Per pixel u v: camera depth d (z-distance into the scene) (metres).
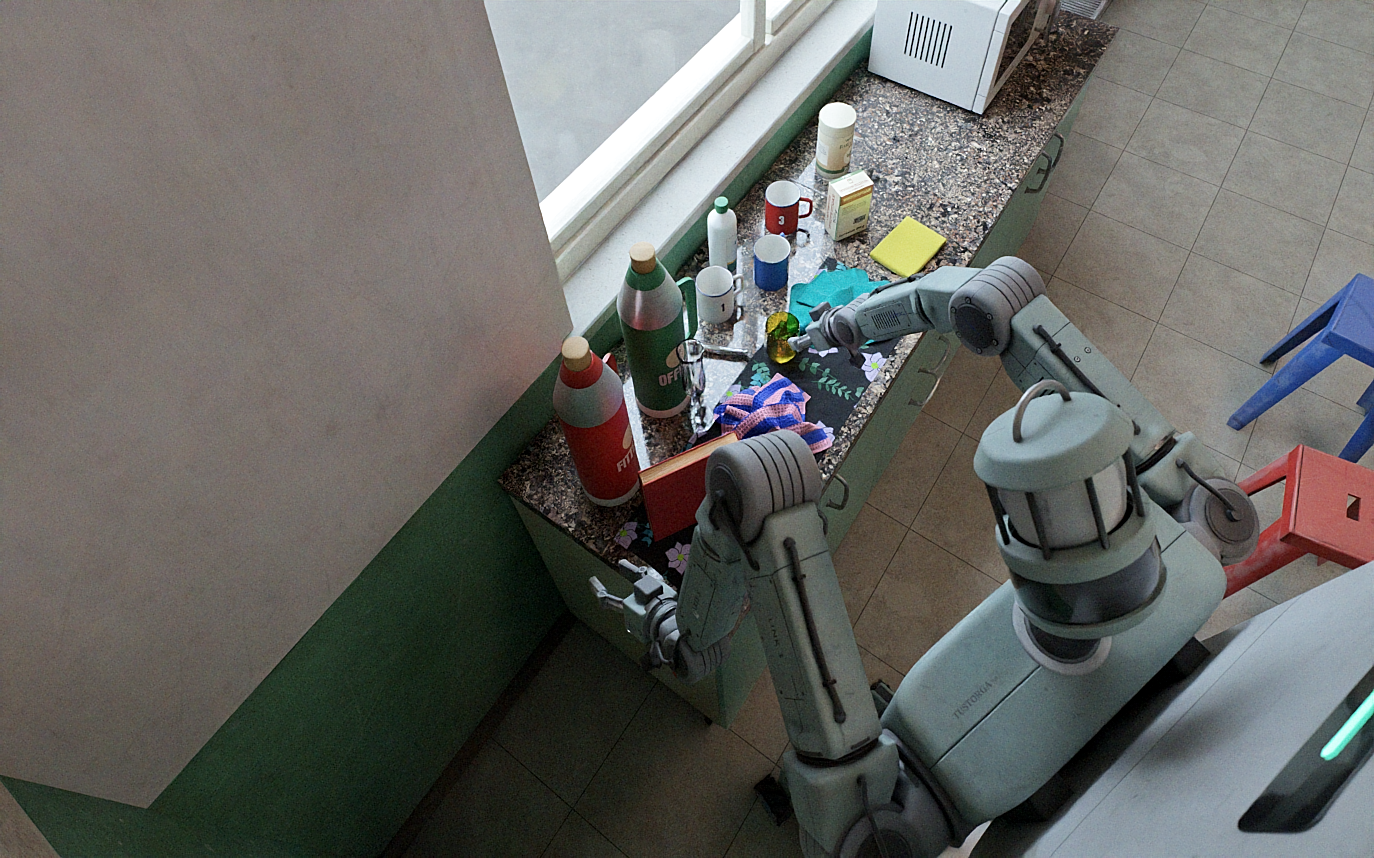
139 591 0.980
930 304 1.100
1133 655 0.778
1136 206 3.016
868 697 0.769
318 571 1.246
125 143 0.744
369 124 0.960
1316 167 3.090
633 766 2.051
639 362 1.468
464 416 1.389
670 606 1.086
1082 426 0.628
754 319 1.731
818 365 1.660
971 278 1.051
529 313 1.416
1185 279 2.823
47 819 0.922
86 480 0.859
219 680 1.167
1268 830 0.428
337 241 0.997
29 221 0.706
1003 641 0.790
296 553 1.186
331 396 1.105
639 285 1.329
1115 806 0.635
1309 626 0.656
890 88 2.124
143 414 0.880
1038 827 0.748
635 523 1.487
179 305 0.859
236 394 0.972
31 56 0.655
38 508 0.828
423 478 1.369
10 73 0.649
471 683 1.883
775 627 0.780
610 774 2.043
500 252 1.274
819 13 2.076
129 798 1.120
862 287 1.719
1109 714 0.754
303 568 1.213
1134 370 2.629
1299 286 2.787
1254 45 3.497
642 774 2.040
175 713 1.122
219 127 0.811
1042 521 0.653
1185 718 0.695
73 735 0.992
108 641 0.974
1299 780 0.447
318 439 1.120
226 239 0.871
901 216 1.876
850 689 0.762
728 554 0.853
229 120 0.816
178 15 0.734
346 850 1.726
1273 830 0.424
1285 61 3.432
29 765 0.957
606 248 1.673
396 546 1.387
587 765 2.056
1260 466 2.430
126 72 0.719
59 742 0.979
